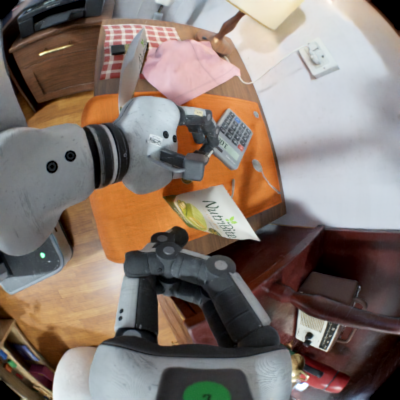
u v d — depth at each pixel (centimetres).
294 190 46.7
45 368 35.7
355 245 27.8
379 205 22.2
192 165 12.8
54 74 46.1
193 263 11.3
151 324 7.9
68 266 74.7
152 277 11.6
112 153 11.6
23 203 6.1
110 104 26.3
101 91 25.4
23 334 41.4
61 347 58.5
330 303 14.8
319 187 38.5
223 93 39.4
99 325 78.3
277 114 44.2
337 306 13.6
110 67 25.6
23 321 46.7
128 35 26.7
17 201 5.6
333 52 19.0
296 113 38.3
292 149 43.6
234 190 39.1
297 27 22.5
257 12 18.3
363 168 25.1
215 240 36.4
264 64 40.0
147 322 7.8
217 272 10.6
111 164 11.7
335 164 32.4
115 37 25.1
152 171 16.0
